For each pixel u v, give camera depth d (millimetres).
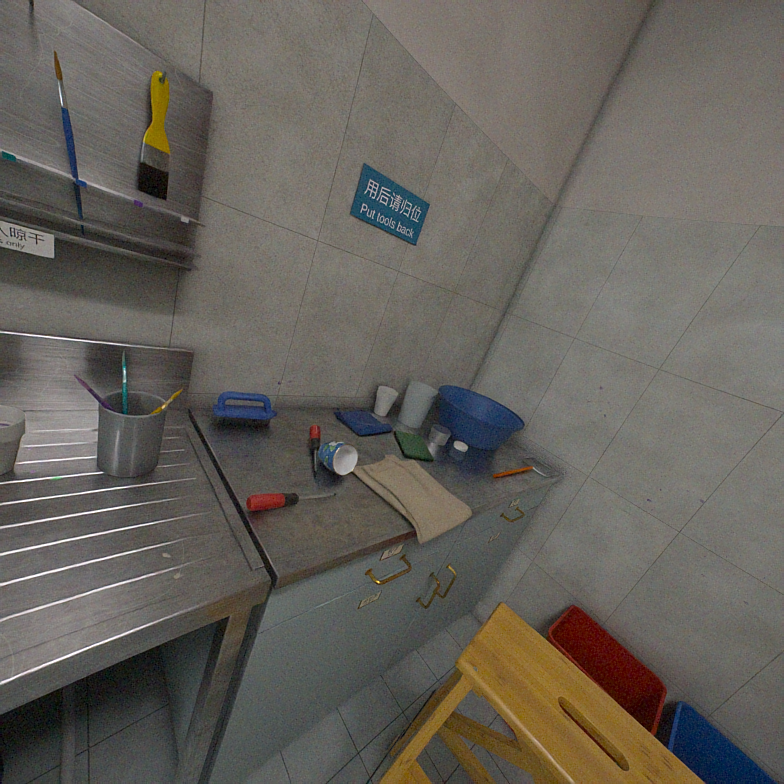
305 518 693
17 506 528
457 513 870
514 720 606
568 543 1404
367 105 828
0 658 375
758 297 1043
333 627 814
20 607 421
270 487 740
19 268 619
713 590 1109
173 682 1030
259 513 664
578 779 563
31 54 525
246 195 765
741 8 1093
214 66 646
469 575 1326
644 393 1227
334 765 1054
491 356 1652
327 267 962
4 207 571
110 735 968
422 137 949
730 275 1083
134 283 720
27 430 659
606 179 1316
